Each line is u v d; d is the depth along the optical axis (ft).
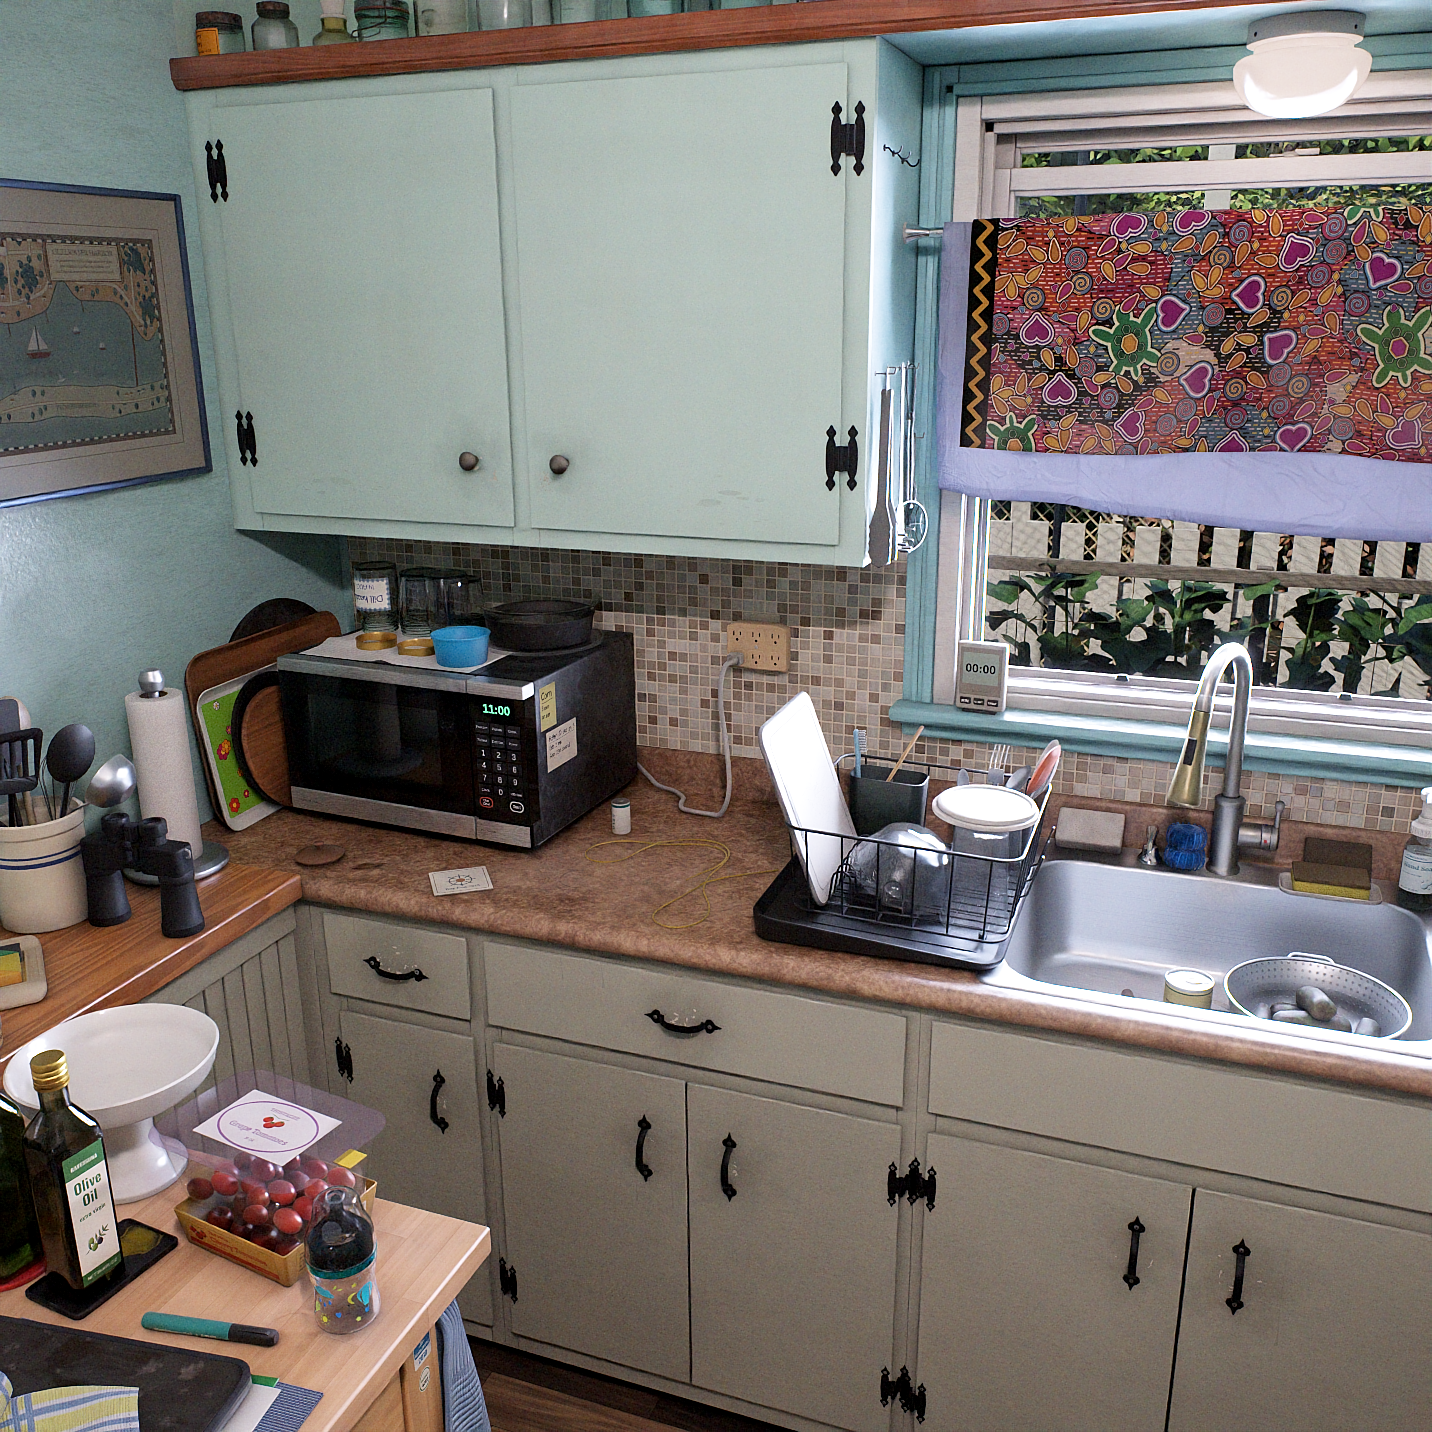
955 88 6.820
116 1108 4.434
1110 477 6.739
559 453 7.102
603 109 6.498
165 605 7.592
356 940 7.264
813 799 6.770
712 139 6.352
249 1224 4.467
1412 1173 5.550
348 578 9.093
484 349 7.087
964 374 6.874
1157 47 6.419
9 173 6.368
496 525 7.363
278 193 7.264
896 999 6.122
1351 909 6.915
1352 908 6.912
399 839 7.785
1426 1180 5.537
